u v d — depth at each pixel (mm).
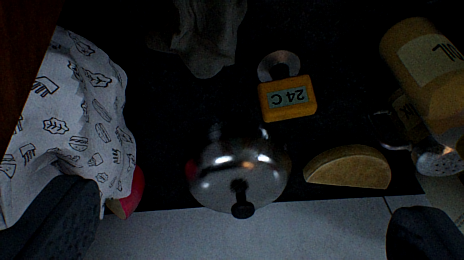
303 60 469
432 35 407
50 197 94
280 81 441
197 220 665
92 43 401
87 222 104
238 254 622
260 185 552
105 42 430
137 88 479
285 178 565
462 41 470
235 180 539
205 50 410
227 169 528
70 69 323
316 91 507
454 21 449
